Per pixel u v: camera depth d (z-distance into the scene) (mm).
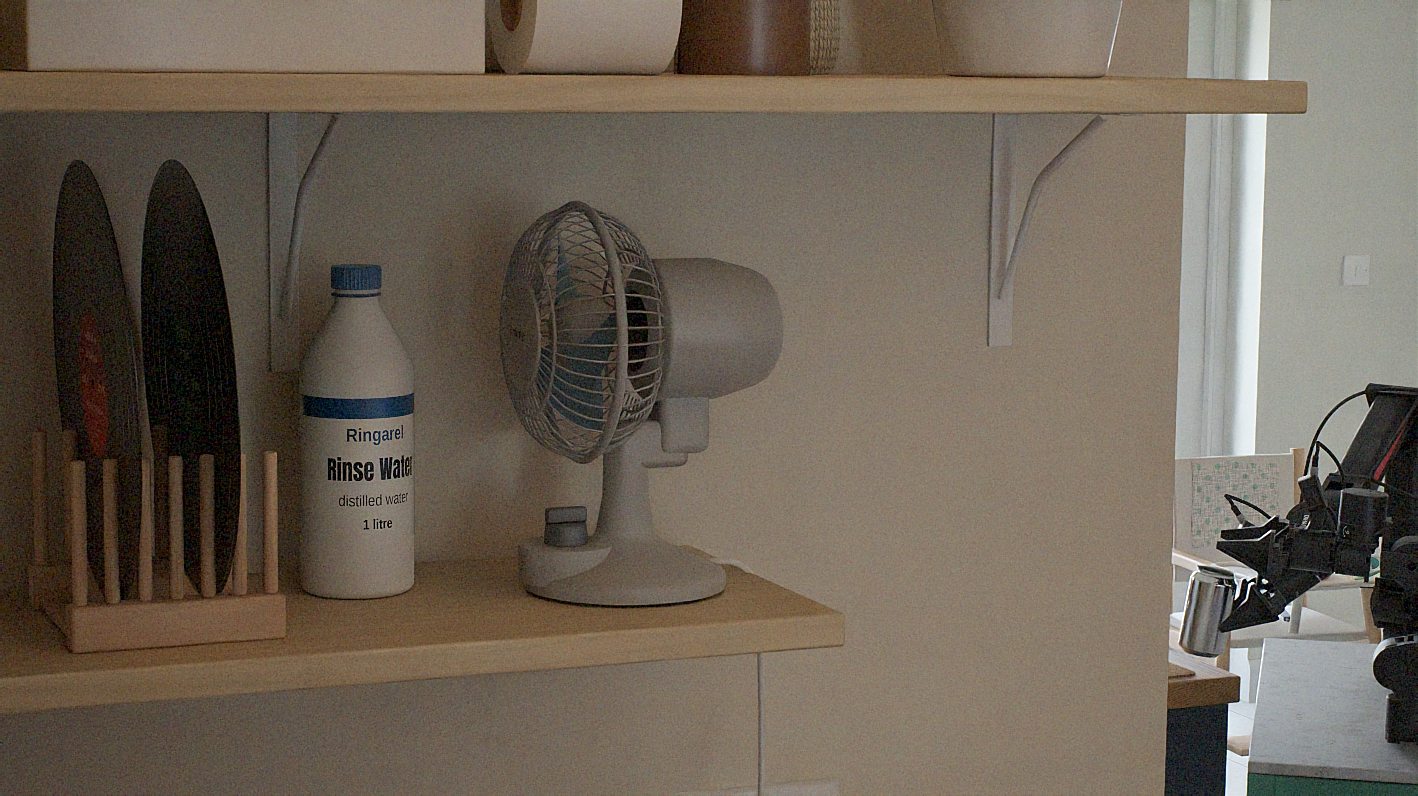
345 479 1969
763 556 2248
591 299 1991
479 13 1838
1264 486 6314
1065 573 2360
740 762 2262
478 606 1967
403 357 1987
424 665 1838
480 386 2137
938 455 2299
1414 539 3724
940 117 2263
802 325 2237
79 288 1886
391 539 1985
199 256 1820
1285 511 6338
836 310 2247
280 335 2067
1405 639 3737
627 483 2011
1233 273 7746
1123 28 2320
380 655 1826
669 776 2238
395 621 1913
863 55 2230
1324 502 3724
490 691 2170
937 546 2309
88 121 1998
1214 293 7757
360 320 1975
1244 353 7710
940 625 2319
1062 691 2373
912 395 2283
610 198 2160
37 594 1934
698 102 1856
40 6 1728
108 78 1703
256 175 2050
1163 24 2334
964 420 2305
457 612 1945
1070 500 2354
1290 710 3915
